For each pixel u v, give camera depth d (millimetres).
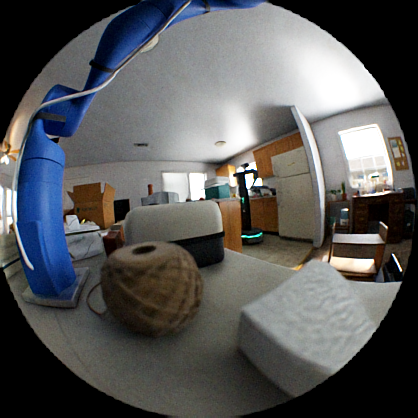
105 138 1880
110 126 1597
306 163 1618
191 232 192
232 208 1667
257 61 735
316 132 1749
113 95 980
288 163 1928
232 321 80
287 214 2066
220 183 1597
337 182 1576
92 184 683
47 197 74
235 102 1577
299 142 1962
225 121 2131
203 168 4568
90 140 1715
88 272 146
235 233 1676
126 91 1011
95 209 708
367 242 381
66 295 62
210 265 204
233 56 716
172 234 182
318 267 66
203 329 74
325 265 64
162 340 60
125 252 87
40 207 62
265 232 2843
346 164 1315
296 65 595
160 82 1043
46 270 51
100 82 85
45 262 53
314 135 1814
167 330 59
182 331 72
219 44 556
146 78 914
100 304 86
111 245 203
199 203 207
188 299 72
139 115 1593
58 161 89
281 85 1047
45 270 50
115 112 1320
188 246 190
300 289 53
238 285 136
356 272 414
